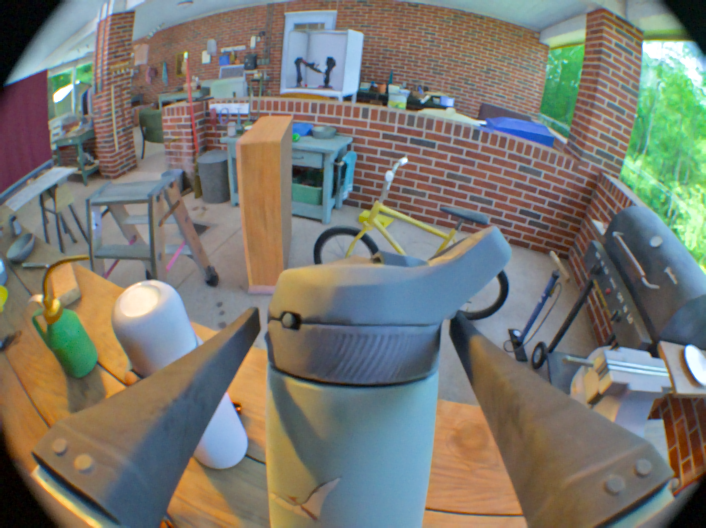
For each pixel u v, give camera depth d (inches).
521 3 98.97
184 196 108.12
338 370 3.57
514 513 9.91
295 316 3.94
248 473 11.09
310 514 3.43
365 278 3.73
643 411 9.93
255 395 14.45
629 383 10.19
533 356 60.36
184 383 2.47
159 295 6.98
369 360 3.59
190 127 96.83
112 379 13.03
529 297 78.83
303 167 105.29
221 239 86.80
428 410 4.02
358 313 3.61
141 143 176.36
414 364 3.81
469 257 4.12
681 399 27.41
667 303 23.53
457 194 96.60
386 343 3.65
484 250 4.19
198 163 95.58
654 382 9.96
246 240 62.71
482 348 3.37
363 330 3.59
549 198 87.76
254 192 56.86
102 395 12.01
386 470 3.53
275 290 4.38
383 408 3.58
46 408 9.52
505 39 149.69
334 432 3.49
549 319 72.20
